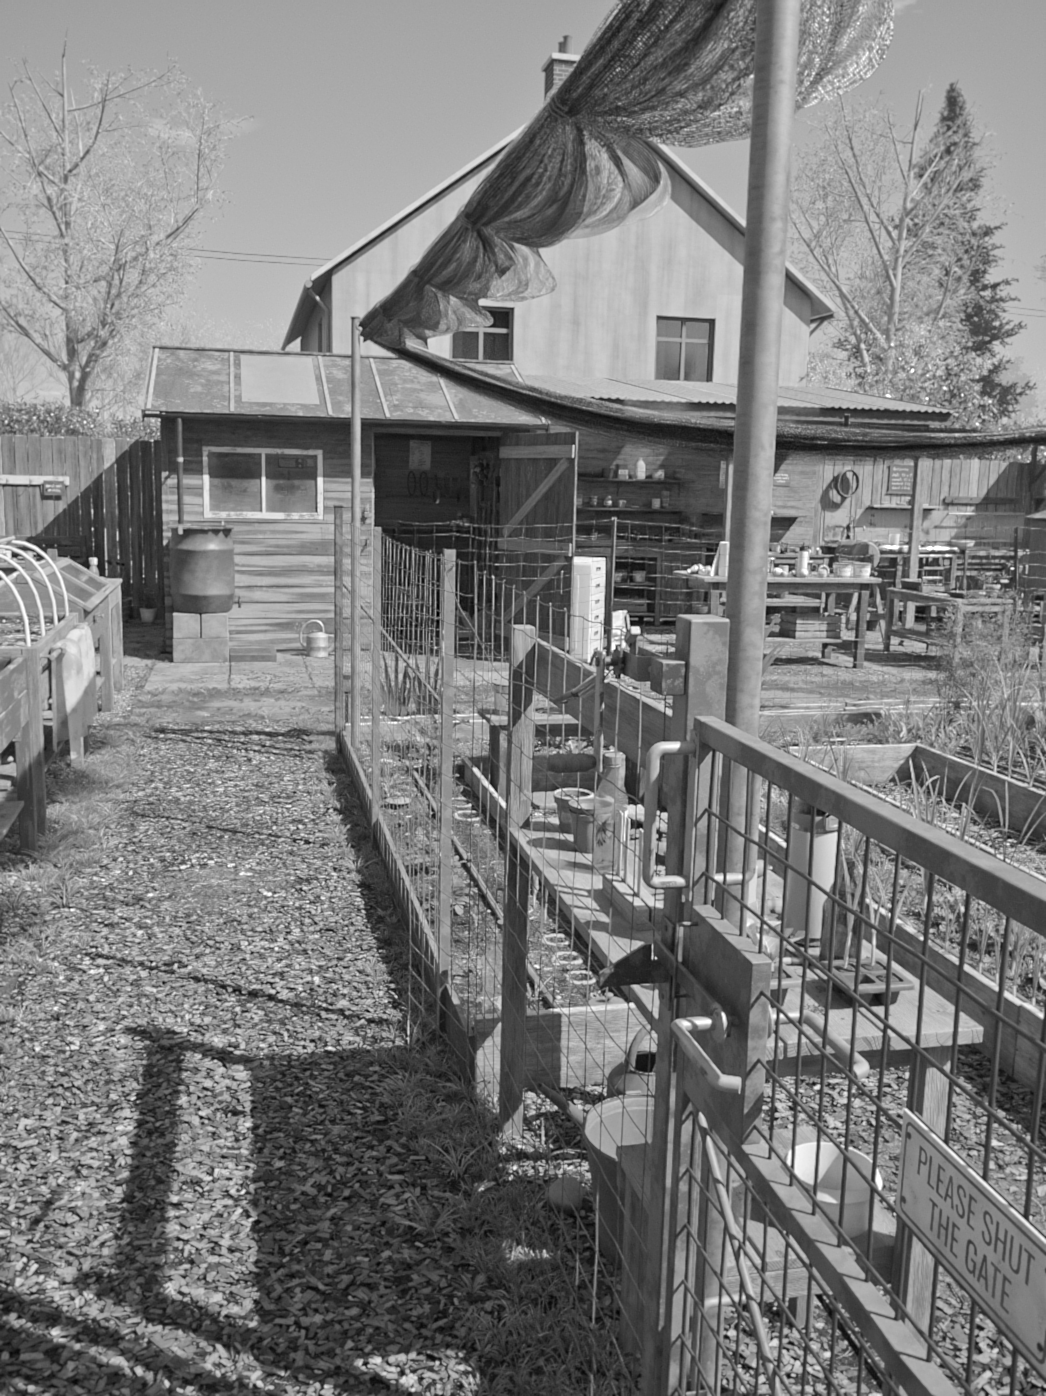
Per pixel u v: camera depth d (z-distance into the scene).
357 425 6.281
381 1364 2.138
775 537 14.248
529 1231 2.543
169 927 4.192
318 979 3.766
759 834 4.845
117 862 4.883
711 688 1.439
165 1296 2.292
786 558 13.593
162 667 9.782
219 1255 2.441
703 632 1.425
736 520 1.468
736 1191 2.043
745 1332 2.252
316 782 6.222
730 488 11.549
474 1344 2.205
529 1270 2.416
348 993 3.671
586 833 2.563
